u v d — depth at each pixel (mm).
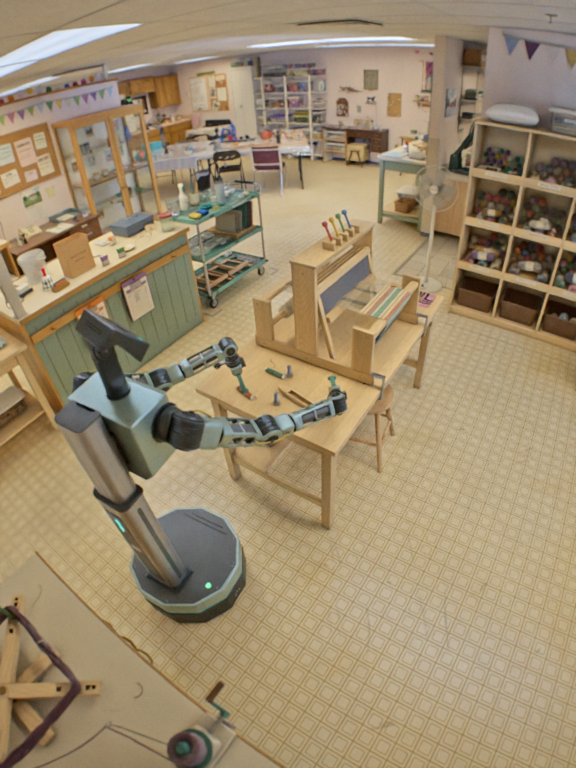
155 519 1424
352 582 1924
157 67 8862
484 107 2731
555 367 3013
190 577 1725
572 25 1722
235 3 1551
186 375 1665
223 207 3562
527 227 2863
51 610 1050
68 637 992
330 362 1977
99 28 1661
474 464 2400
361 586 1904
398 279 4159
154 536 1433
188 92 9274
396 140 7484
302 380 1976
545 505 2131
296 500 2310
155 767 753
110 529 2202
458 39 3759
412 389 2931
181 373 1648
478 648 1612
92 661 945
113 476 1190
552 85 2362
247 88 8103
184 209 3583
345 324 2307
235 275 4038
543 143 2637
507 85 2538
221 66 8398
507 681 1481
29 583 1111
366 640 1702
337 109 7675
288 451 2581
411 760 1298
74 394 1220
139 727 823
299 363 2073
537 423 2598
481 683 1494
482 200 3130
